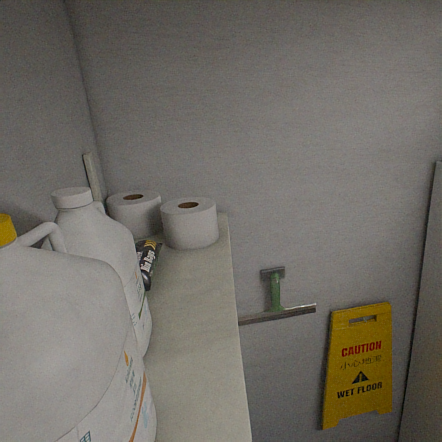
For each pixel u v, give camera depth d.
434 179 1.163
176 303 0.620
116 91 0.845
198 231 0.796
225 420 0.412
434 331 1.261
